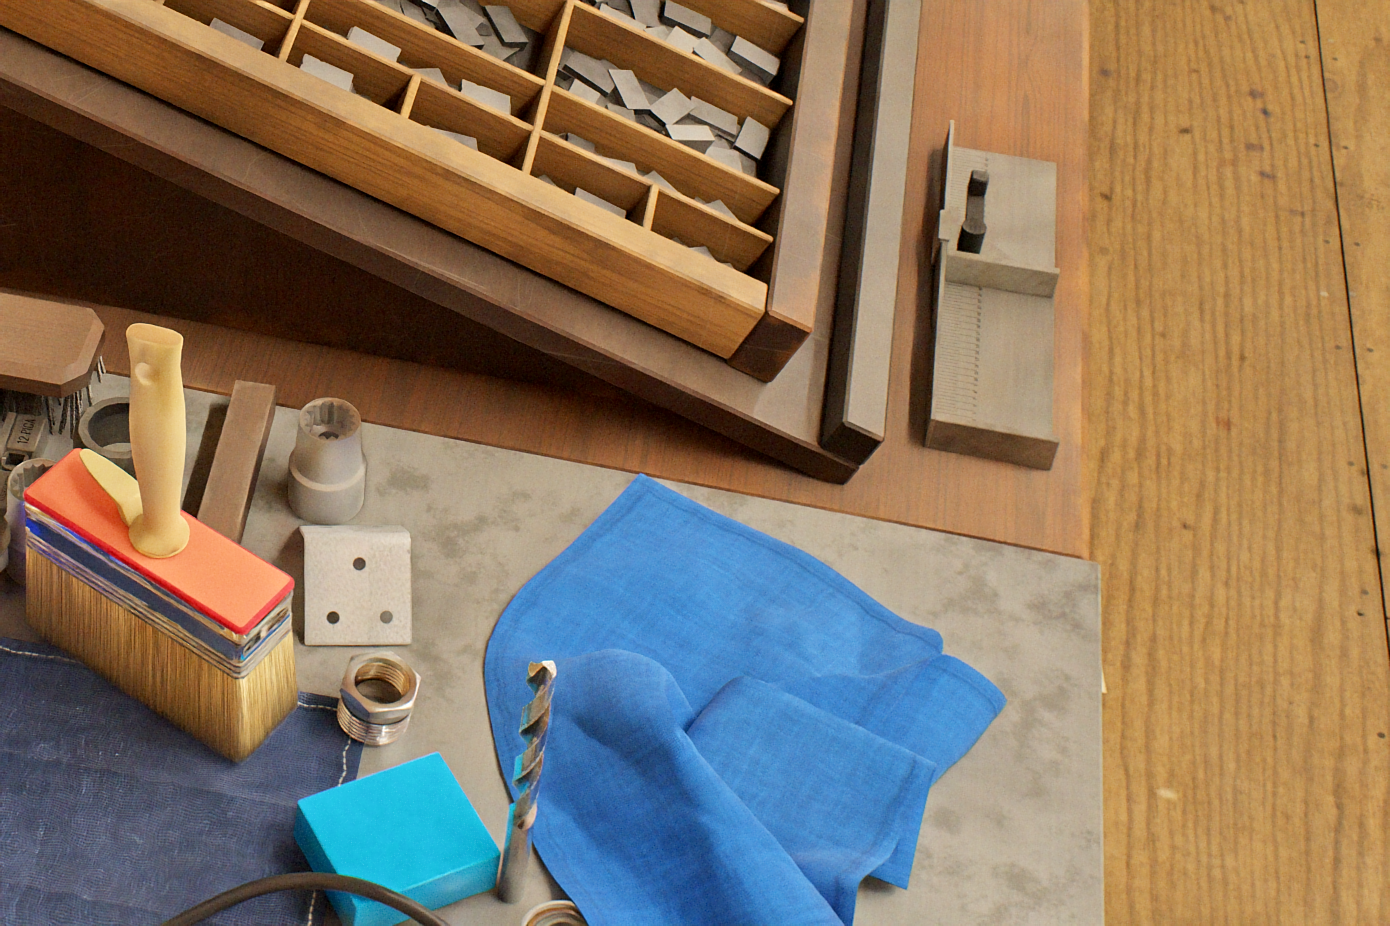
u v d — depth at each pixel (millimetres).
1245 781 2005
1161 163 2580
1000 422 1077
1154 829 1969
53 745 914
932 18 1297
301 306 1094
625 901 868
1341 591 2155
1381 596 2158
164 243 1090
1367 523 2214
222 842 885
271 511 1004
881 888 878
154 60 1025
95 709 927
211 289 1101
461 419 1075
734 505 1011
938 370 1078
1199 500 2231
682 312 1042
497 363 1088
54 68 1032
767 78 1179
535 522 1002
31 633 955
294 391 1085
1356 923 1911
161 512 873
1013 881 881
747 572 979
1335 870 1945
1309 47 2732
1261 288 2440
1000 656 956
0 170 1086
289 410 1046
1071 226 1176
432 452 1030
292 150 1038
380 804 872
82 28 1023
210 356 1101
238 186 1026
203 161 1026
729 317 1038
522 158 1054
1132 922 1906
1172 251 2478
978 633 964
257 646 878
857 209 1139
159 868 876
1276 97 2665
